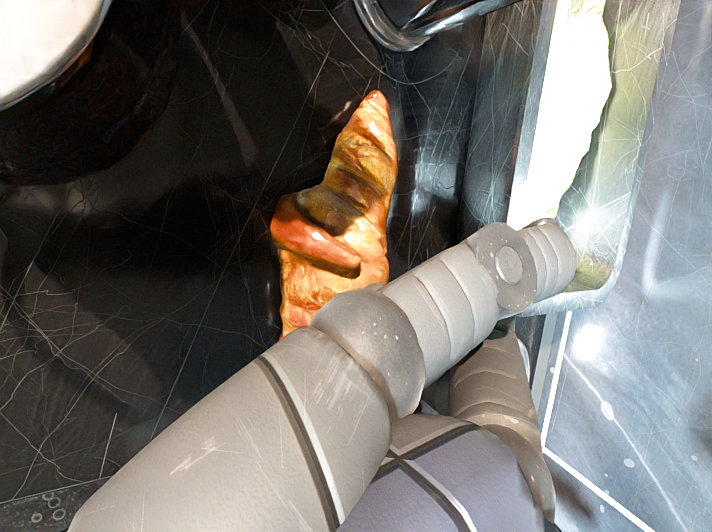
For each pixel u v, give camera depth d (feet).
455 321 0.212
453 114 0.888
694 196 0.938
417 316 0.203
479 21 0.871
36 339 0.567
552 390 1.282
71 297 0.579
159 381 0.672
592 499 1.163
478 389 0.228
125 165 0.580
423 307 0.207
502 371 0.243
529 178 0.993
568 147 1.020
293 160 0.715
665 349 0.994
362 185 0.654
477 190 0.882
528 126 0.719
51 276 0.561
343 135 0.699
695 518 0.938
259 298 0.736
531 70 0.693
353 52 0.731
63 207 0.551
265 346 0.764
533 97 0.709
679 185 0.965
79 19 0.217
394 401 0.181
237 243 0.693
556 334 1.266
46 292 0.561
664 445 0.996
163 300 0.648
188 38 0.588
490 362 0.250
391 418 0.183
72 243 0.566
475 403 0.220
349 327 0.184
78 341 0.596
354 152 0.669
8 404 0.565
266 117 0.673
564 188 1.065
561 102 0.980
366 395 0.164
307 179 0.737
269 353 0.178
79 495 0.644
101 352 0.615
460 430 0.181
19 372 0.564
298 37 0.673
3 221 0.520
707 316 0.917
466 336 0.219
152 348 0.655
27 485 0.599
